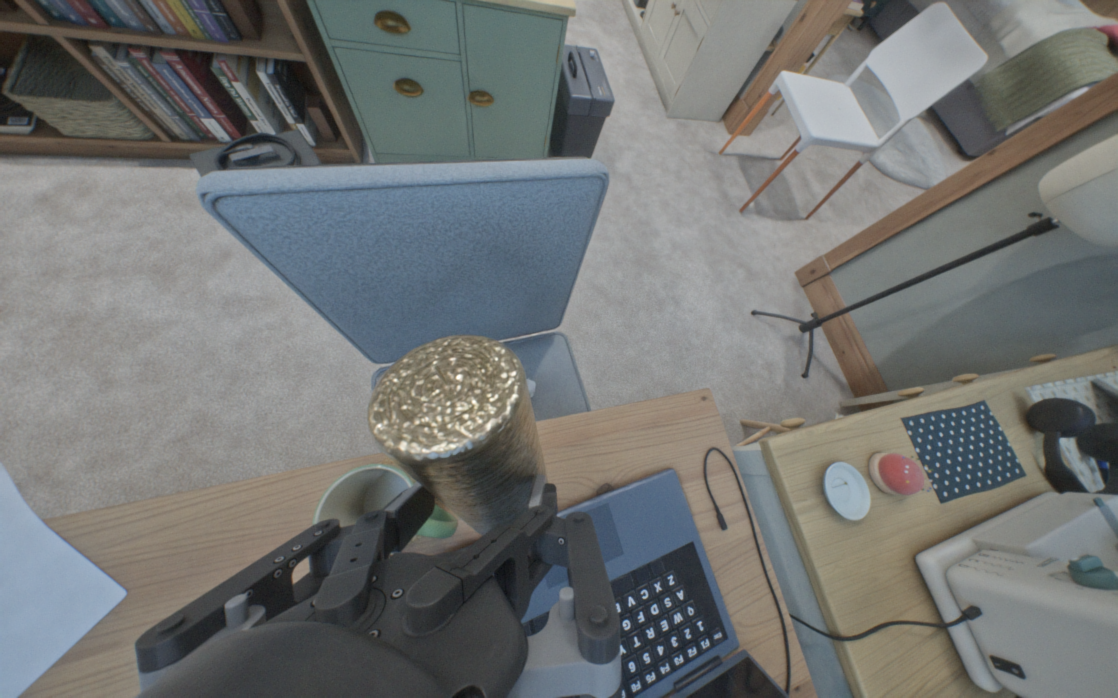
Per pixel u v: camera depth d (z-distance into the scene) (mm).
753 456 544
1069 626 342
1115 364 773
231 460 916
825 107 1462
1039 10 2206
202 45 890
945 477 539
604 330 1332
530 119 1286
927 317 1246
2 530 281
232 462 915
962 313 1154
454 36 987
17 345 893
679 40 1719
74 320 940
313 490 341
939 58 1301
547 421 421
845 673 419
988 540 462
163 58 929
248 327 1037
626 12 2181
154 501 310
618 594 359
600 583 96
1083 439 629
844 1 1425
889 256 1333
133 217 1068
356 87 1059
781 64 1642
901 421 559
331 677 51
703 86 1767
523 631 85
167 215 1094
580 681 80
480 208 359
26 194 1019
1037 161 962
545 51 1075
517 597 115
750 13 1482
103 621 277
